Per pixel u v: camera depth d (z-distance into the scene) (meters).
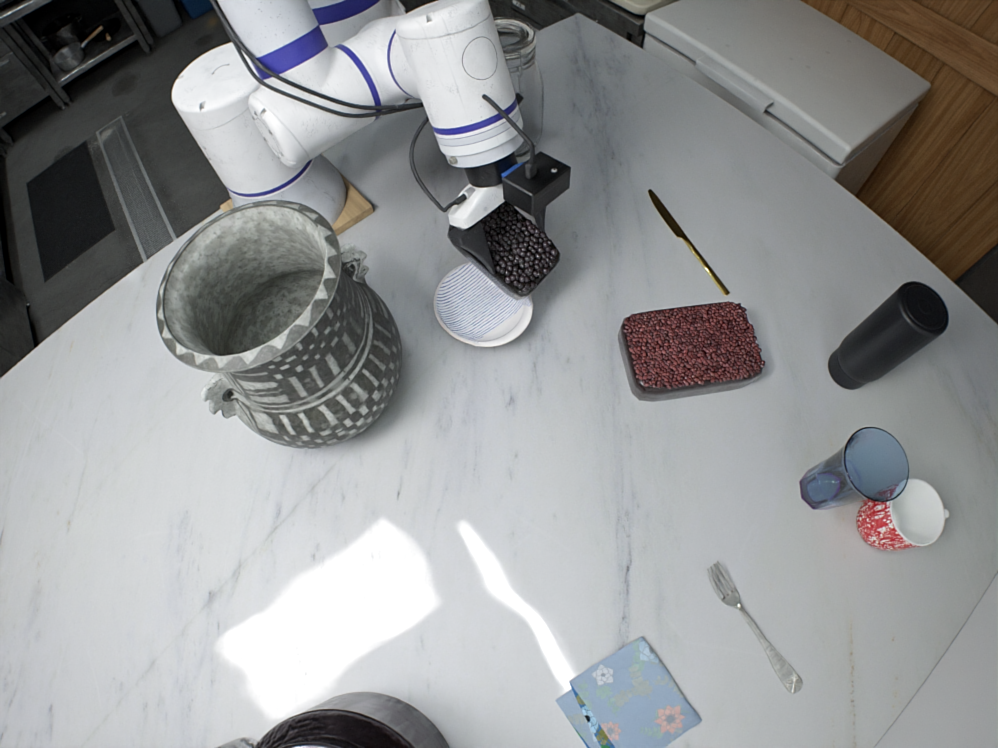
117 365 0.793
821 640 0.569
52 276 2.023
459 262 0.827
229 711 0.577
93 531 0.680
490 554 0.645
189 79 0.622
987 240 1.196
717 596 0.605
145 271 0.870
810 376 0.713
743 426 0.691
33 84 2.348
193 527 0.678
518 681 0.582
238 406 0.593
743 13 1.132
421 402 0.734
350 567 0.648
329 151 0.954
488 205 0.612
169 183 2.184
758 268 0.792
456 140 0.545
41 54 2.601
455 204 0.600
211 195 2.123
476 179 0.599
